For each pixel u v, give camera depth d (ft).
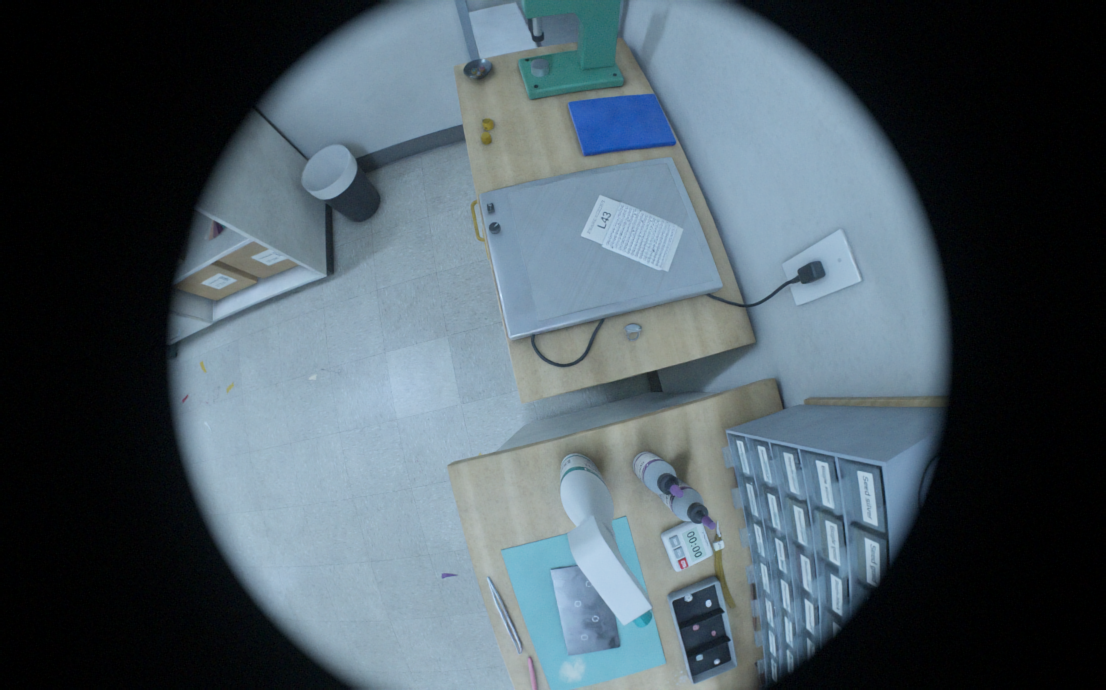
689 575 1.400
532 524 1.444
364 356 4.079
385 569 3.681
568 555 1.416
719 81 1.316
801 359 1.372
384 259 4.270
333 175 3.909
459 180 4.434
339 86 2.951
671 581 1.397
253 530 3.715
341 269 4.259
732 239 1.689
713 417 1.508
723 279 1.674
